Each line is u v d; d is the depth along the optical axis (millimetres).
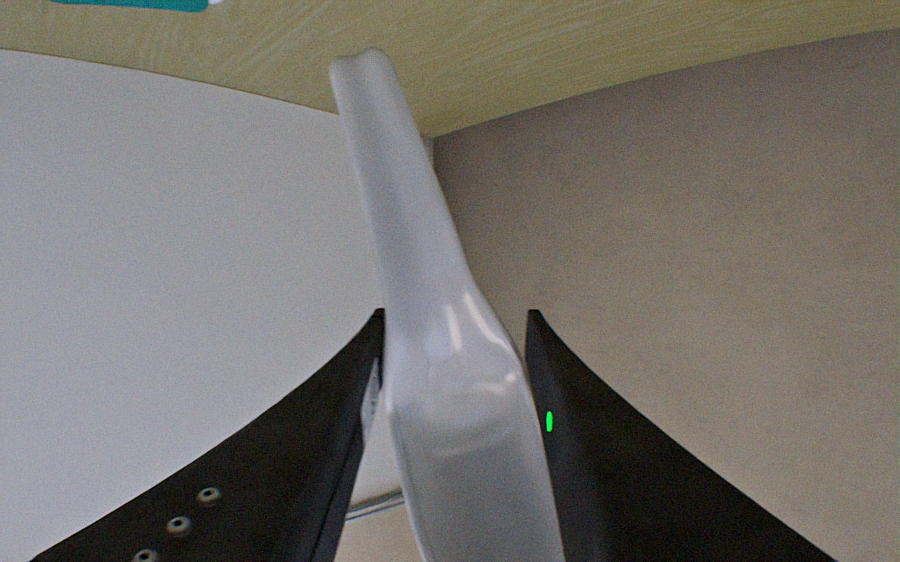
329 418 90
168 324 620
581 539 71
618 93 831
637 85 801
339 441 90
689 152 737
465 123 830
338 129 796
